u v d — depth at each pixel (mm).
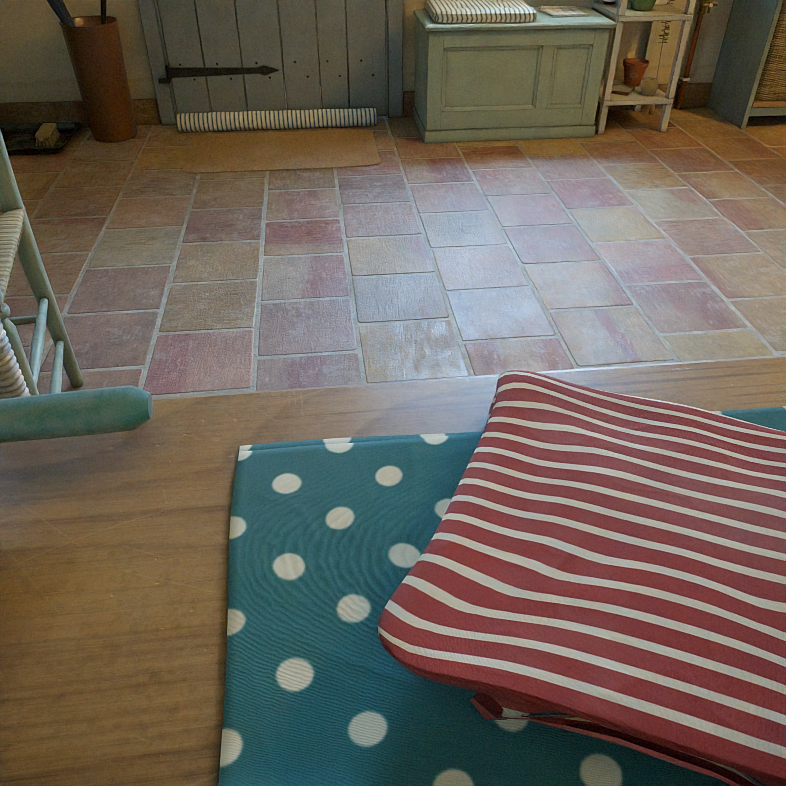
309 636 277
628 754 242
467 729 248
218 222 2361
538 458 323
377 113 3216
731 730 218
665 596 258
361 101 3176
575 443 331
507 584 263
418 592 260
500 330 1851
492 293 2002
